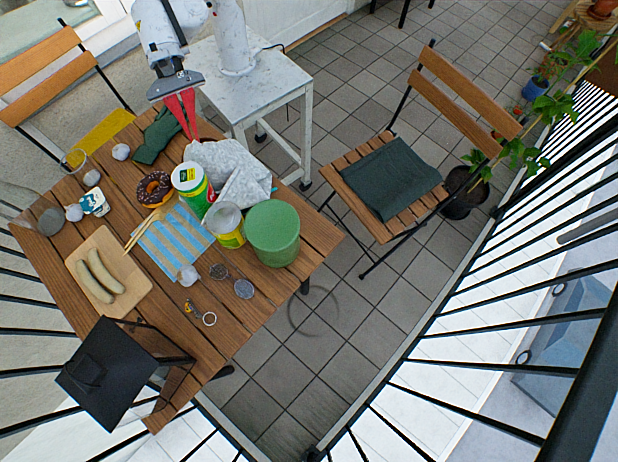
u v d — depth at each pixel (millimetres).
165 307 650
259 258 668
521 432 382
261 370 1262
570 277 553
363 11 2197
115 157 764
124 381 403
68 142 1209
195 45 966
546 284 620
